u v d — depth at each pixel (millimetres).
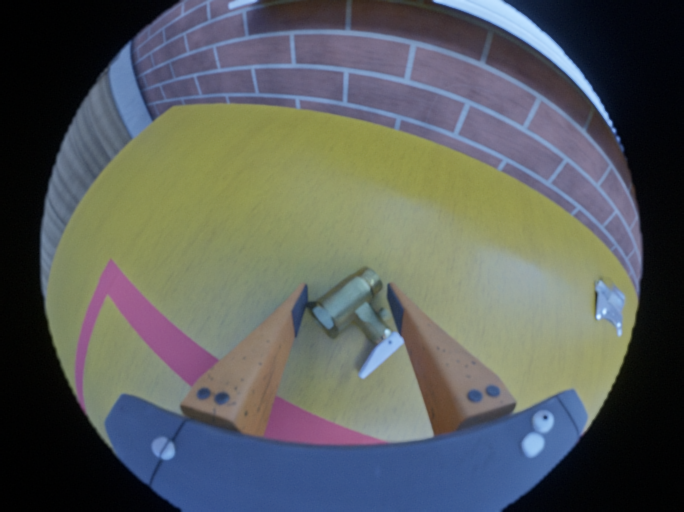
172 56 328
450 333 144
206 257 169
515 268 171
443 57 235
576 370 117
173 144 259
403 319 105
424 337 78
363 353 138
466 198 209
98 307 136
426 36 215
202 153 240
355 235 182
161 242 175
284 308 107
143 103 480
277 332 85
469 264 172
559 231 197
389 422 116
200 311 147
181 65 361
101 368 107
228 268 165
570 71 79
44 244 193
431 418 58
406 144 249
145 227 183
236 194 202
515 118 257
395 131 263
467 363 59
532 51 136
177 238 177
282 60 330
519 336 141
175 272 161
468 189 216
